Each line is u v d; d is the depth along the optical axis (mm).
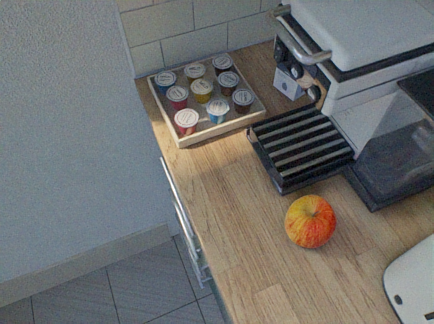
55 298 1377
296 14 411
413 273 424
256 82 737
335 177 610
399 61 394
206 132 637
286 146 622
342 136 601
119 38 669
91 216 1128
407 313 453
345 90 397
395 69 404
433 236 407
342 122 595
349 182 592
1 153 775
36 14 575
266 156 587
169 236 1469
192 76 691
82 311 1351
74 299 1375
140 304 1363
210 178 611
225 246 544
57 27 605
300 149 618
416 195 590
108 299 1374
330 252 538
